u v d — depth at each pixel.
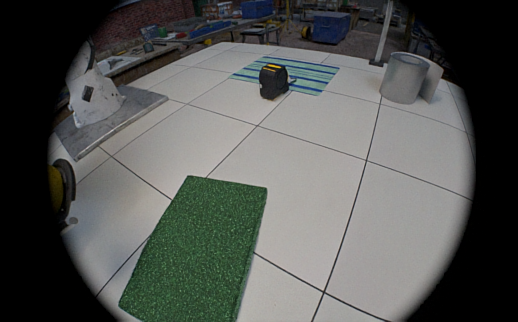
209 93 0.596
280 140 0.414
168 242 0.254
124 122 0.485
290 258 0.245
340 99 0.526
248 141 0.418
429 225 0.257
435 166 0.336
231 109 0.518
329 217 0.282
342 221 0.276
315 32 3.794
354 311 0.195
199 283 0.217
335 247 0.250
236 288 0.212
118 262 0.245
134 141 0.444
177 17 6.073
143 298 0.206
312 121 0.457
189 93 0.607
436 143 0.382
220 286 0.215
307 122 0.455
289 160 0.370
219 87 0.623
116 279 0.228
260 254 0.250
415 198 0.292
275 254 0.249
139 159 0.397
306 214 0.288
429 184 0.308
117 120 0.495
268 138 0.421
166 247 0.248
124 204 0.316
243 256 0.237
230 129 0.453
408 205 0.284
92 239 0.269
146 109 0.530
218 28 1.714
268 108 0.510
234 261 0.233
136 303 0.201
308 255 0.246
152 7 5.187
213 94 0.589
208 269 0.227
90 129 0.477
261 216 0.285
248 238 0.253
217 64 0.793
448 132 0.407
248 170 0.357
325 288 0.216
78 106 0.457
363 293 0.207
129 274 0.234
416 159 0.352
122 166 0.385
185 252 0.243
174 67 0.817
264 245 0.259
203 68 0.771
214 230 0.264
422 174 0.325
